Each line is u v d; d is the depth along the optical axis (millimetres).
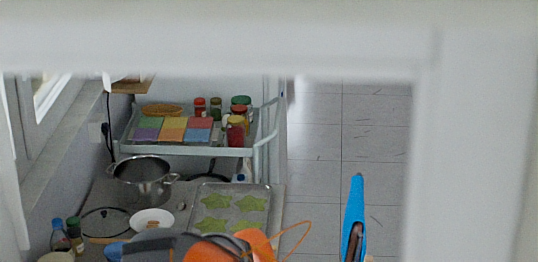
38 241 2590
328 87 5655
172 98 3632
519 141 489
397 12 355
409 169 508
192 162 3779
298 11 358
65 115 2901
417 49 467
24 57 490
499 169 499
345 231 2776
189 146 3226
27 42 484
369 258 2479
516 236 522
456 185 507
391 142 4979
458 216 518
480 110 482
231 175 3795
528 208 492
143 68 488
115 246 2712
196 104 3442
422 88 480
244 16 361
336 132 5095
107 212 2871
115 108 3481
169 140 3258
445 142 494
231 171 3785
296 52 475
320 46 472
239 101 3397
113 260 2635
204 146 3258
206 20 364
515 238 525
